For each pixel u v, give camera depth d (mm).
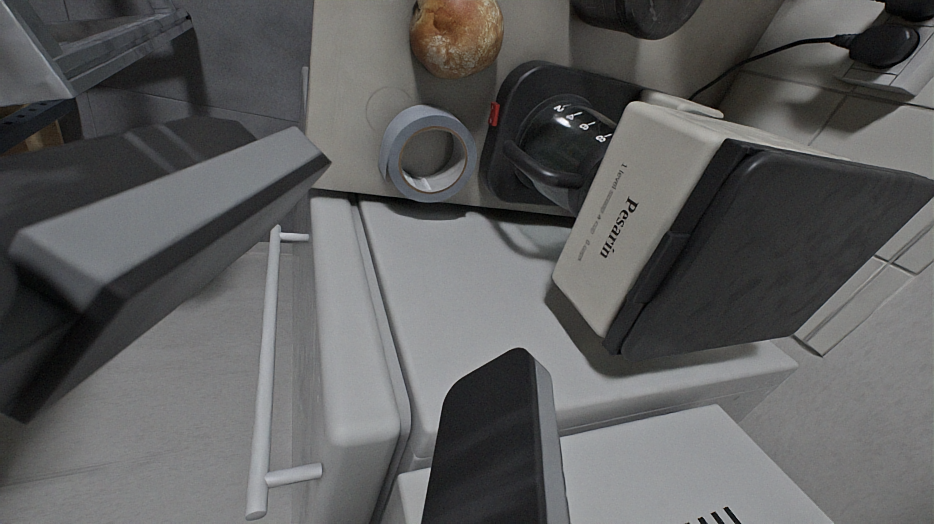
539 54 471
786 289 336
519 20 440
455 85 458
